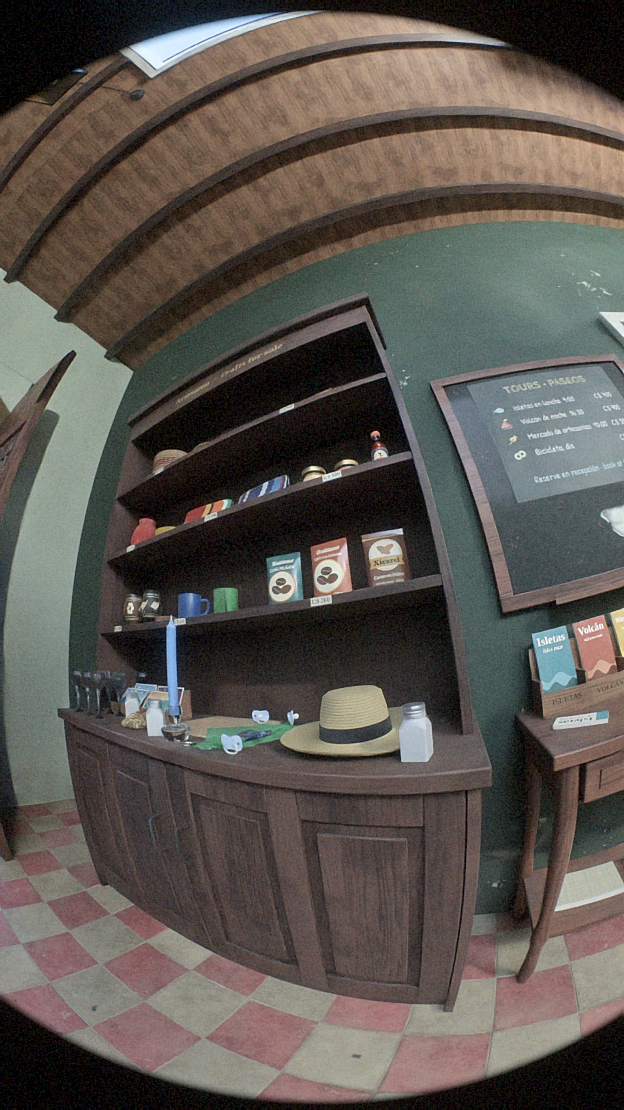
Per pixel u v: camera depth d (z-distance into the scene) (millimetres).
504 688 688
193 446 1457
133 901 493
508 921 361
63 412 1728
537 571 718
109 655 1040
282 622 893
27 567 1411
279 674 937
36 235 694
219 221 1271
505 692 684
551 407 795
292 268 1778
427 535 872
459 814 325
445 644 772
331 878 353
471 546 827
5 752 913
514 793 579
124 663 1098
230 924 363
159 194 907
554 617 680
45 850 576
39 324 1354
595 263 803
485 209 1116
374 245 1551
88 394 1957
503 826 553
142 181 750
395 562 751
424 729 416
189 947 353
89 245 1074
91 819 614
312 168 939
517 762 608
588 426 726
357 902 319
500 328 964
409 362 1090
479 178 855
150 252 1359
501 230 1150
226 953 322
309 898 346
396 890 308
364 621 879
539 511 751
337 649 888
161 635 1088
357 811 383
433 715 710
